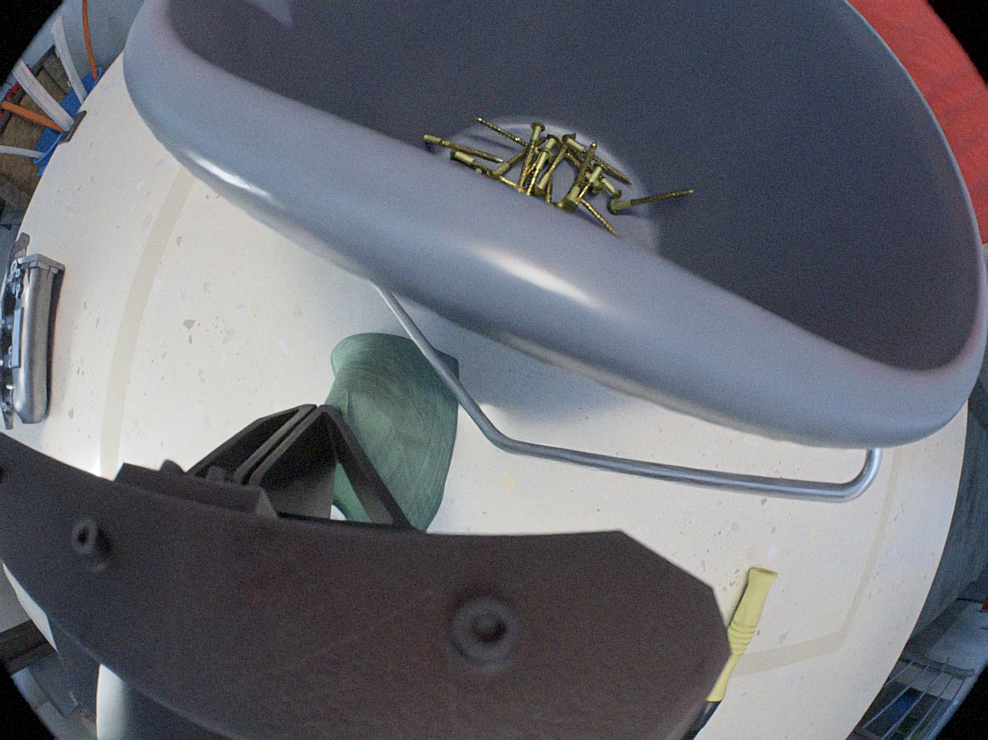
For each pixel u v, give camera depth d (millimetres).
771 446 324
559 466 303
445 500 292
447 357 286
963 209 56
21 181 446
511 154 314
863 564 332
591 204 317
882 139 102
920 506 357
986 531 1565
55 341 255
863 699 326
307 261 296
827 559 325
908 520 350
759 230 207
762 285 184
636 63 232
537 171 295
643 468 82
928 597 1244
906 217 93
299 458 77
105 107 277
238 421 280
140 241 279
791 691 308
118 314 271
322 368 291
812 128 151
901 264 91
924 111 63
